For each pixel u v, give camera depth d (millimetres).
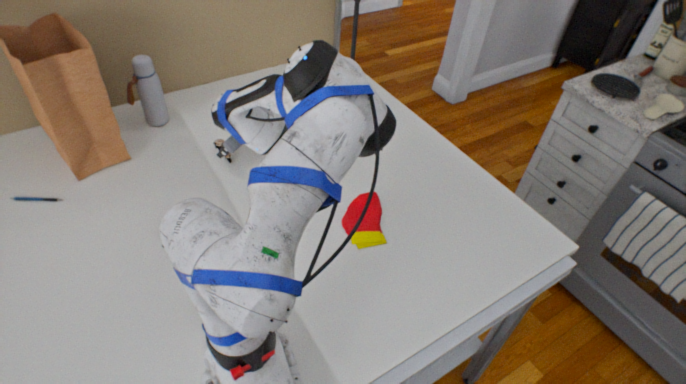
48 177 1205
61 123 1082
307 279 594
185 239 605
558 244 1129
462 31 2930
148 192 1184
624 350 1897
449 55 3111
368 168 1303
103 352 863
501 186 1277
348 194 1219
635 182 1597
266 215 582
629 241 1620
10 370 827
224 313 561
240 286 551
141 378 832
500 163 2774
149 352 869
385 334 924
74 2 1210
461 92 3202
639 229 1569
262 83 902
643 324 1759
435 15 4407
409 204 1204
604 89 1703
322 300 975
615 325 1887
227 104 972
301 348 892
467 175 1304
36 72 982
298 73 659
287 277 580
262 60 1661
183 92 1542
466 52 2948
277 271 570
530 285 1036
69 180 1201
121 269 1004
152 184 1207
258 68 1674
